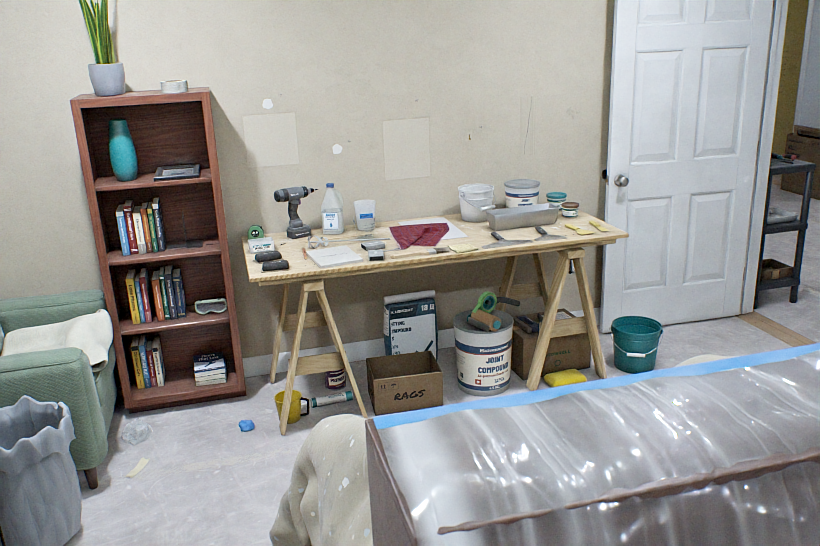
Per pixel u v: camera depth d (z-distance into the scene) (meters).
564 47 4.019
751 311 4.701
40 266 3.666
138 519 2.949
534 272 4.387
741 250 4.486
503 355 3.741
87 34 3.415
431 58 3.853
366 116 3.856
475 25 3.860
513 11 3.889
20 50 3.365
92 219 3.367
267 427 3.583
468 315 3.737
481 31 3.878
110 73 3.273
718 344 4.267
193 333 3.940
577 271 3.697
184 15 3.494
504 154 4.116
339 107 3.807
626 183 4.104
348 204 3.973
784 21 4.146
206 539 2.817
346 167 3.910
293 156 3.822
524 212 3.746
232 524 2.896
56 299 3.563
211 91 3.626
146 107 3.548
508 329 3.719
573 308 4.531
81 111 3.230
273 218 3.892
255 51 3.623
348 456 2.003
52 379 2.914
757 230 4.525
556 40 3.996
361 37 3.731
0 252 3.599
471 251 3.441
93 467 3.086
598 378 3.929
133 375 3.925
